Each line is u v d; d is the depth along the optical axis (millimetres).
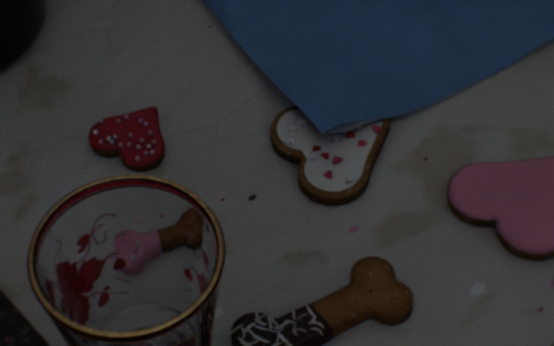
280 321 658
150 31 802
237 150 742
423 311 672
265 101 764
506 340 660
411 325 667
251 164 735
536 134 742
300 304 677
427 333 664
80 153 744
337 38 787
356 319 662
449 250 695
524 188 707
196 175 731
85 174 734
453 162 732
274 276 688
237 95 767
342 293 669
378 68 771
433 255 693
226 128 752
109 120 747
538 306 672
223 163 736
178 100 766
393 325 667
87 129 755
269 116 757
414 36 780
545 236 687
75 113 762
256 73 777
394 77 767
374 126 736
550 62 775
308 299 679
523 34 784
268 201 719
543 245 684
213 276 540
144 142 736
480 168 717
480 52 780
